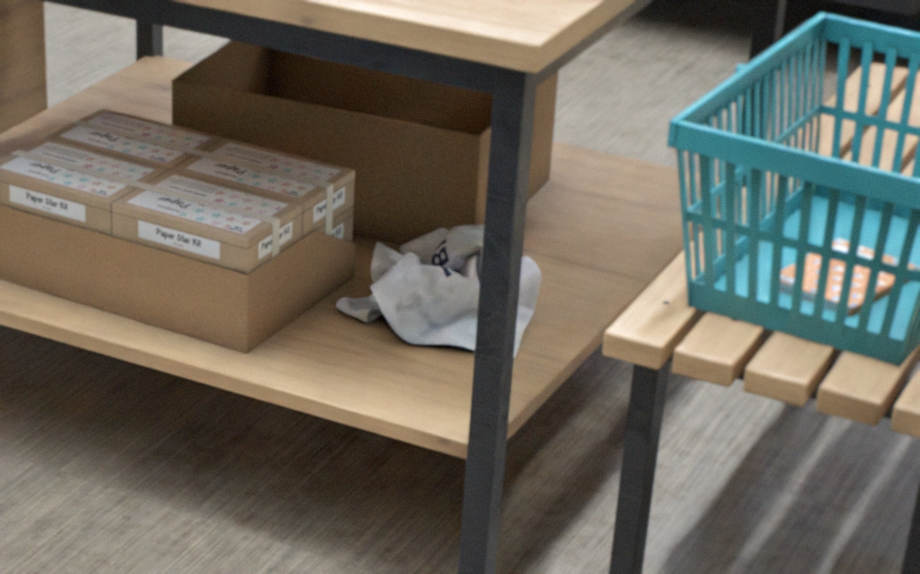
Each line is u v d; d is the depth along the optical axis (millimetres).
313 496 2815
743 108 3069
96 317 2728
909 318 2278
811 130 2515
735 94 2308
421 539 2726
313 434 2958
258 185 2714
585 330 2710
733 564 2680
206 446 2926
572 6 2253
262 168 2760
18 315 2733
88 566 2664
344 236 2789
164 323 2696
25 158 2784
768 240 2203
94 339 2683
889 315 2164
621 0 2328
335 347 2663
